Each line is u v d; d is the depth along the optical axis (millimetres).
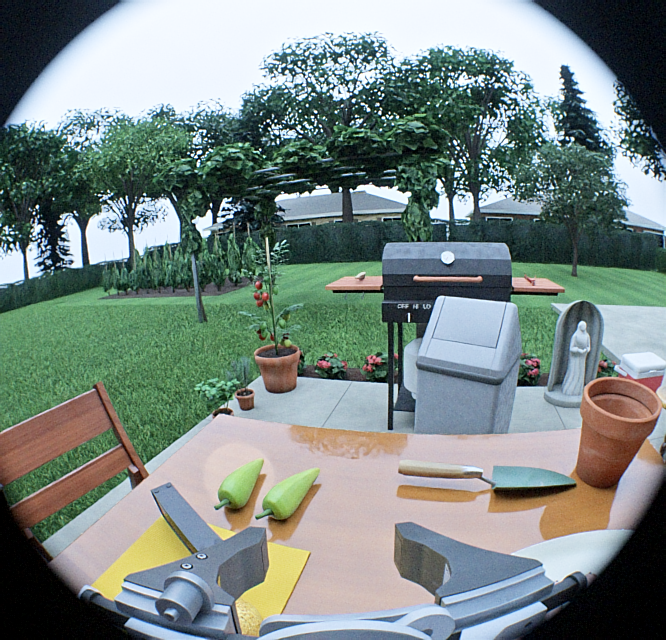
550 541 260
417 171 3718
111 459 636
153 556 309
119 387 2890
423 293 1662
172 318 6011
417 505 418
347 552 345
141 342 4462
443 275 1604
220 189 5536
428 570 112
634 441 280
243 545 124
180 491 458
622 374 1596
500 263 1510
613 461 311
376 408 2184
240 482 439
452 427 1204
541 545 261
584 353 1760
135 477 666
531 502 365
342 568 319
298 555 339
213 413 1989
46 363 3549
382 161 4459
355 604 262
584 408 371
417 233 3960
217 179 4822
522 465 453
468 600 70
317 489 475
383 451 562
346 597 274
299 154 4169
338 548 353
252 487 461
